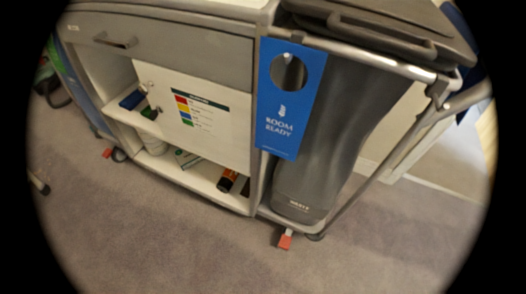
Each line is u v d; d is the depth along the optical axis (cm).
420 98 77.9
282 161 60.5
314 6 23.1
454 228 99.7
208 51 33.7
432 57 18.3
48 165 110.0
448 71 25.2
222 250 90.6
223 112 43.1
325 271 86.9
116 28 38.2
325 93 37.7
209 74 37.3
